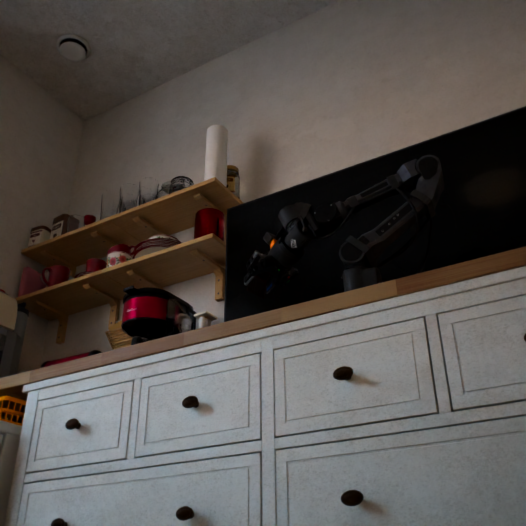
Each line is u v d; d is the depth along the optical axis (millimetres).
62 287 2421
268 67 2683
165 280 2374
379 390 1207
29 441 1648
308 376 1301
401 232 1486
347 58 2454
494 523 1006
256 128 2552
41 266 2756
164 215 2412
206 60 2921
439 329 1207
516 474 1021
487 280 1186
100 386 1602
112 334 2393
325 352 1305
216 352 1455
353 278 1425
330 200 1992
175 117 2874
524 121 1753
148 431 1456
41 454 1604
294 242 1549
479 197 1723
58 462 1561
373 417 1189
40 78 3011
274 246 1583
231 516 1252
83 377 1641
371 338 1264
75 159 3141
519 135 1742
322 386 1274
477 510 1027
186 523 1298
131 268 2290
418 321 1227
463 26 2218
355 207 1531
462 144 1827
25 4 2641
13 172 2758
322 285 1866
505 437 1054
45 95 3071
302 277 1917
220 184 2247
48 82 3034
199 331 1498
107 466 1475
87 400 1606
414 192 1481
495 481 1032
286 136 2441
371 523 1106
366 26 2478
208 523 1272
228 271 2086
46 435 1625
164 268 2291
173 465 1378
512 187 1684
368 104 2291
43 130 2994
